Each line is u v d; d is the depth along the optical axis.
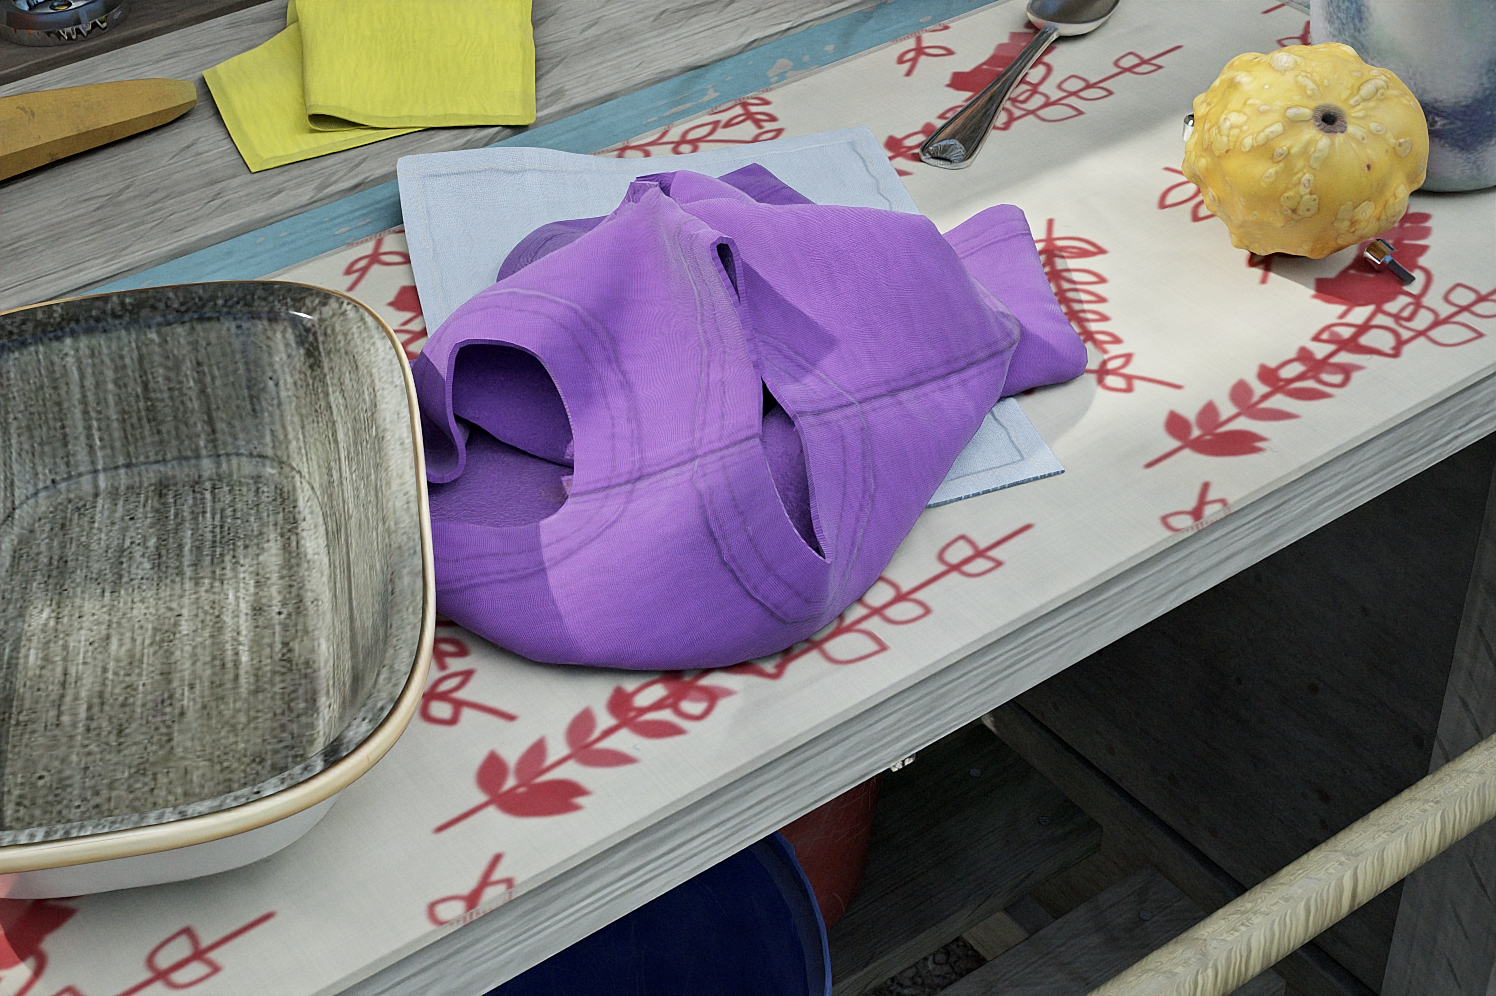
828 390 0.558
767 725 0.515
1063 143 0.719
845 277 0.568
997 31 0.782
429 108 0.748
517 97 0.755
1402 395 0.606
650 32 0.795
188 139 0.746
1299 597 1.038
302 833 0.472
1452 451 0.626
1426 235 0.668
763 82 0.761
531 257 0.642
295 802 0.437
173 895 0.480
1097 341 0.631
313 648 0.529
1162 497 0.575
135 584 0.550
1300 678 1.087
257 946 0.468
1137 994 0.551
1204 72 0.753
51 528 0.569
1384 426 0.595
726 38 0.789
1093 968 1.149
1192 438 0.594
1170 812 1.228
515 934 0.486
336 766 0.441
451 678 0.531
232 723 0.510
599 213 0.692
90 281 0.681
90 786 0.496
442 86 0.753
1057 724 1.288
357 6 0.769
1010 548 0.561
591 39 0.792
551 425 0.586
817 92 0.752
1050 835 1.223
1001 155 0.715
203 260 0.684
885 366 0.567
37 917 0.477
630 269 0.581
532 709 0.522
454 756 0.510
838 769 0.527
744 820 0.515
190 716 0.512
